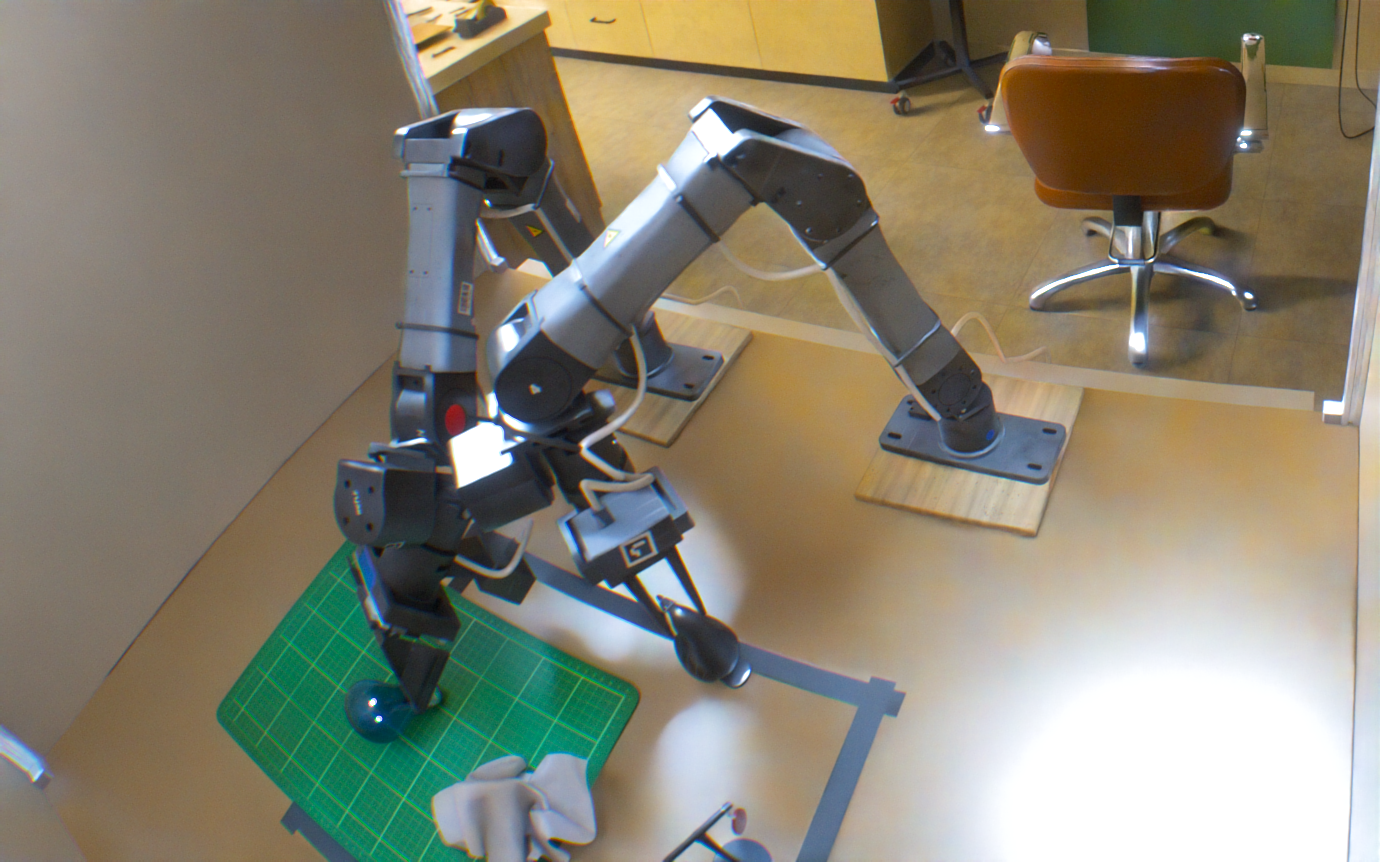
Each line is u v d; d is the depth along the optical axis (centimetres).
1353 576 70.7
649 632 59.3
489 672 50.6
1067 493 79.1
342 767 35.7
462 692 47.8
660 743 50.0
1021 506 76.2
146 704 27.5
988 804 50.6
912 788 51.0
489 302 95.4
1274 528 75.7
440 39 188.6
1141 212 192.9
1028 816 50.0
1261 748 55.9
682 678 56.0
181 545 43.8
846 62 314.1
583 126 293.1
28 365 29.4
